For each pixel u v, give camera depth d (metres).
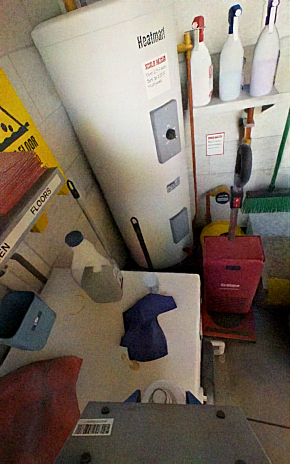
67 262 0.947
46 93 0.831
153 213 1.052
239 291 1.033
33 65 0.770
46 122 0.830
